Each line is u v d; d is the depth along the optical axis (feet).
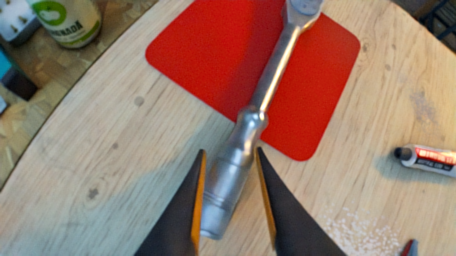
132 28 0.666
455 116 0.916
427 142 0.814
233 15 0.769
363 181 0.688
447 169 0.733
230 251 0.527
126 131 0.562
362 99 0.795
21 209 0.399
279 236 0.332
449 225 0.712
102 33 0.829
